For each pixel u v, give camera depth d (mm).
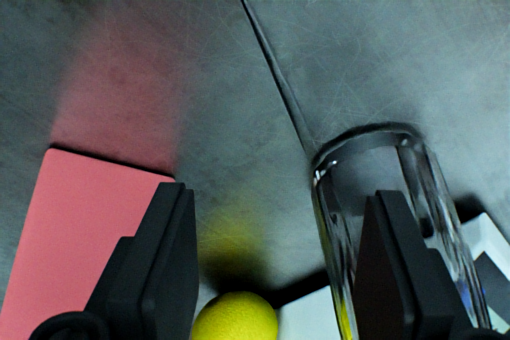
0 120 240
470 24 211
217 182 287
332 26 210
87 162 258
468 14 207
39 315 196
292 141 264
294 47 218
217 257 352
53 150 253
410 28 212
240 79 230
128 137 255
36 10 194
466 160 285
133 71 223
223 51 217
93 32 205
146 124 249
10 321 188
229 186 291
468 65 229
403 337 69
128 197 255
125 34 207
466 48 222
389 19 208
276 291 399
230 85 233
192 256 104
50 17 197
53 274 210
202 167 277
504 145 276
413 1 202
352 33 213
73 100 233
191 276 103
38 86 225
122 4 196
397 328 71
